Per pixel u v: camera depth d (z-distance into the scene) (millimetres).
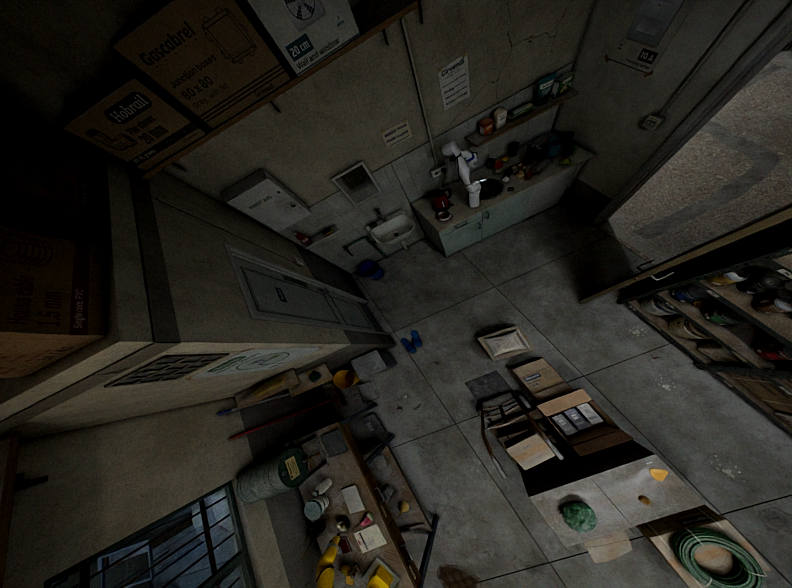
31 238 713
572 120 2128
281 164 1670
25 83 975
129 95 930
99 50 970
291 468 1648
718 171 2586
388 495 2178
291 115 1427
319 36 977
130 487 1268
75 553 1026
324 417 2759
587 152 2179
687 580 1350
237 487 1598
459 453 2442
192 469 1518
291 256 2153
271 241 2020
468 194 2391
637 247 2575
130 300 784
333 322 2053
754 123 2634
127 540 1180
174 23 820
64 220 805
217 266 1246
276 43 945
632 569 1882
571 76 1791
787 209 829
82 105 956
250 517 1591
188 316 915
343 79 1363
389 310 3155
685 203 2578
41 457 1115
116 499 1206
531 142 2376
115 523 1156
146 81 956
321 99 1411
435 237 2777
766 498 1808
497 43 1493
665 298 1913
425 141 1942
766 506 1796
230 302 1146
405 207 2593
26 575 919
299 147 1612
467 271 3023
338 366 2788
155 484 1347
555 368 2440
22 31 872
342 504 1831
